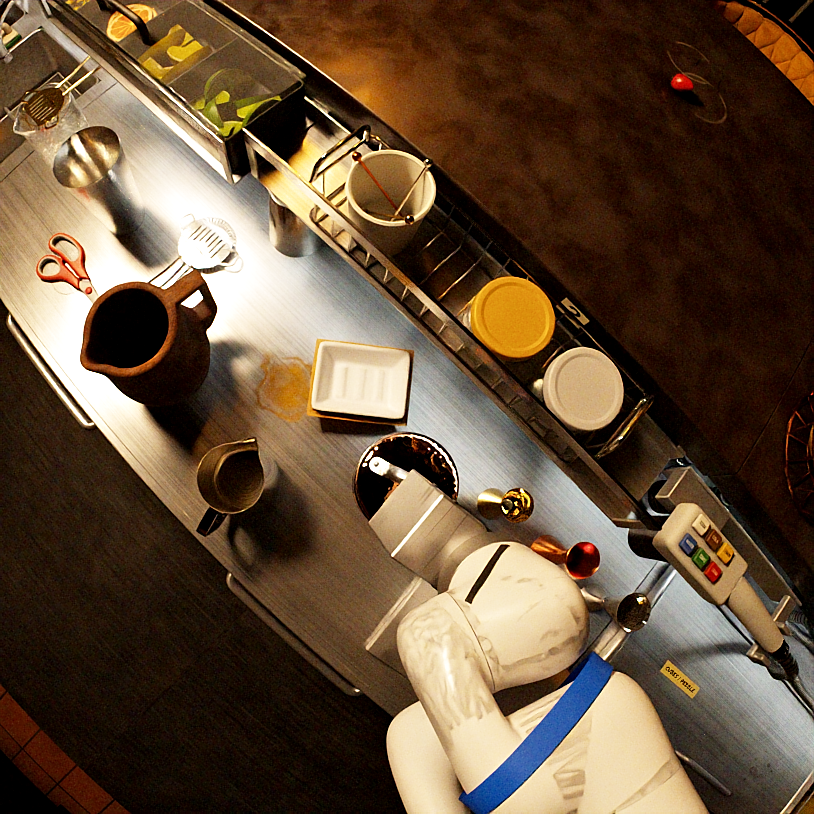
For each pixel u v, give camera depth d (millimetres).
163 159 754
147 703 1308
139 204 697
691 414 478
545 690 422
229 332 728
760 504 478
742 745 713
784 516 478
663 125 531
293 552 696
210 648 1364
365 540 711
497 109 502
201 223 733
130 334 661
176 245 737
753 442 484
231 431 709
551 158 500
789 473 486
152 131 759
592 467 468
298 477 712
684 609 749
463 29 516
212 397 712
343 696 1389
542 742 268
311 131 553
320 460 719
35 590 1312
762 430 490
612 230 496
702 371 487
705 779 696
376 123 491
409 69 497
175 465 692
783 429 492
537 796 252
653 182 514
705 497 531
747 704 725
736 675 730
